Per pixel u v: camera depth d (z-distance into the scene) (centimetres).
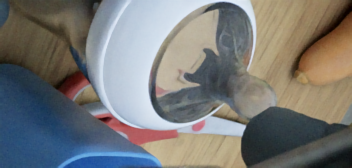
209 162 45.8
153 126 22.0
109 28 20.0
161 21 19.6
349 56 44.6
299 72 45.6
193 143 43.3
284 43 44.6
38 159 22.6
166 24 19.7
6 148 24.1
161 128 22.3
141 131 37.4
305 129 10.7
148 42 19.7
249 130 11.4
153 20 19.6
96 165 28.7
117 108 21.5
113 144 24.0
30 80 28.3
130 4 19.9
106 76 20.6
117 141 24.9
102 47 20.2
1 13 19.3
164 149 41.5
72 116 25.7
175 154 42.6
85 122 25.6
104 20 20.2
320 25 46.5
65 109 26.2
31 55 30.9
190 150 43.5
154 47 19.7
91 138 24.0
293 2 42.9
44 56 31.5
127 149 24.1
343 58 44.6
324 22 46.6
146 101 20.7
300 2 43.4
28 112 25.1
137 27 19.7
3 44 29.6
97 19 20.6
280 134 10.9
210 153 45.3
